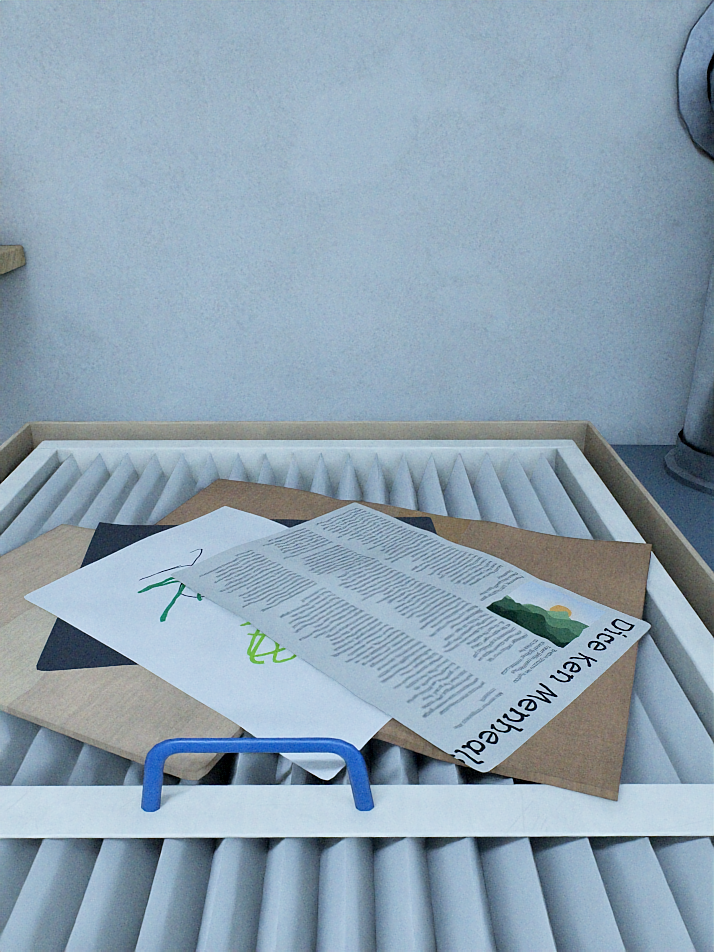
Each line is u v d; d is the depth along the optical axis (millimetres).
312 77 673
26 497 575
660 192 705
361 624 402
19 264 721
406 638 391
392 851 305
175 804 301
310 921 295
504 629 403
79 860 311
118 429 664
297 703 349
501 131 688
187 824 293
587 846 291
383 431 666
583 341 759
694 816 296
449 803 302
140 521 571
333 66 669
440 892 304
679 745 360
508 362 768
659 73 668
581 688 363
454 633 397
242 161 700
